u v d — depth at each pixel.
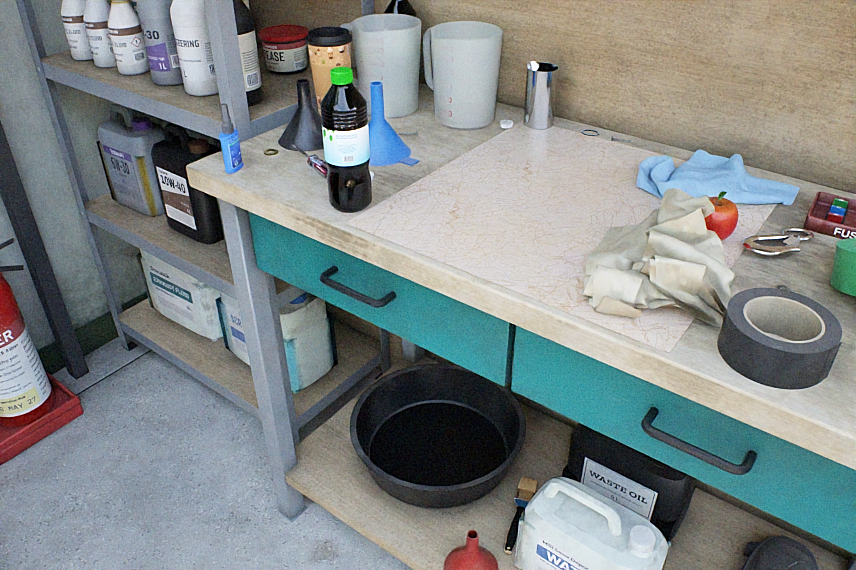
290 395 1.716
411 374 1.711
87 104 1.898
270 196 1.075
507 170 1.142
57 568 1.549
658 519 1.384
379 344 2.013
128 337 2.196
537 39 1.296
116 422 1.924
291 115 1.410
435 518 1.475
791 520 0.814
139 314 2.133
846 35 0.993
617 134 1.271
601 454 1.398
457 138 1.256
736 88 1.121
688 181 1.039
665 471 1.346
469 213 1.023
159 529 1.638
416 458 1.599
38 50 1.685
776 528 1.444
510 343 0.978
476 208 1.036
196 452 1.836
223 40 1.217
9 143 1.765
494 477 1.470
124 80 1.539
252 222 1.218
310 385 1.872
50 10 1.734
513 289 0.864
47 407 1.882
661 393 0.847
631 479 1.375
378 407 1.675
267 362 1.397
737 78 1.113
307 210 1.037
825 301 0.845
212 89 1.442
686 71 1.158
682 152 1.206
